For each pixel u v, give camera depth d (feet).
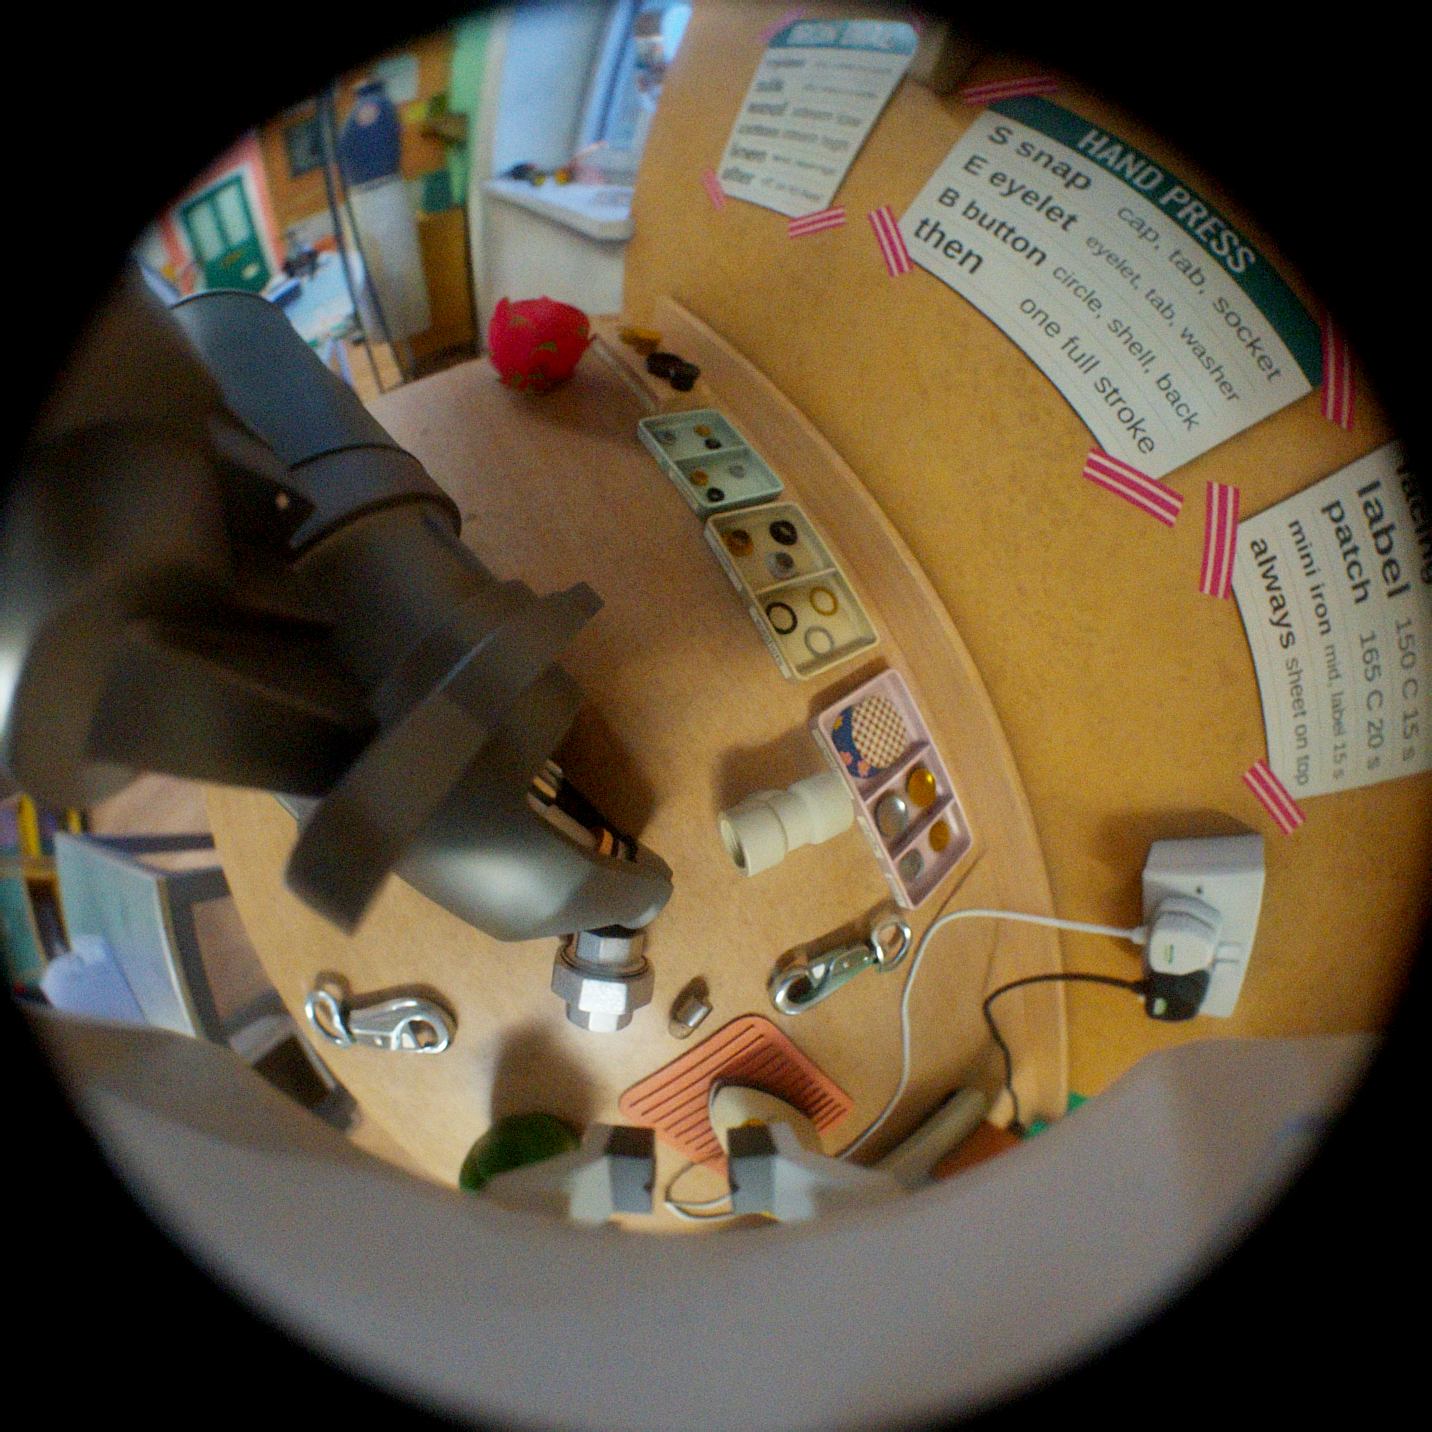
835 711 0.809
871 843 0.767
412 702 0.231
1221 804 0.291
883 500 0.779
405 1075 0.423
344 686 0.196
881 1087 0.685
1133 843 0.503
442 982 0.511
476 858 0.292
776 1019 0.663
